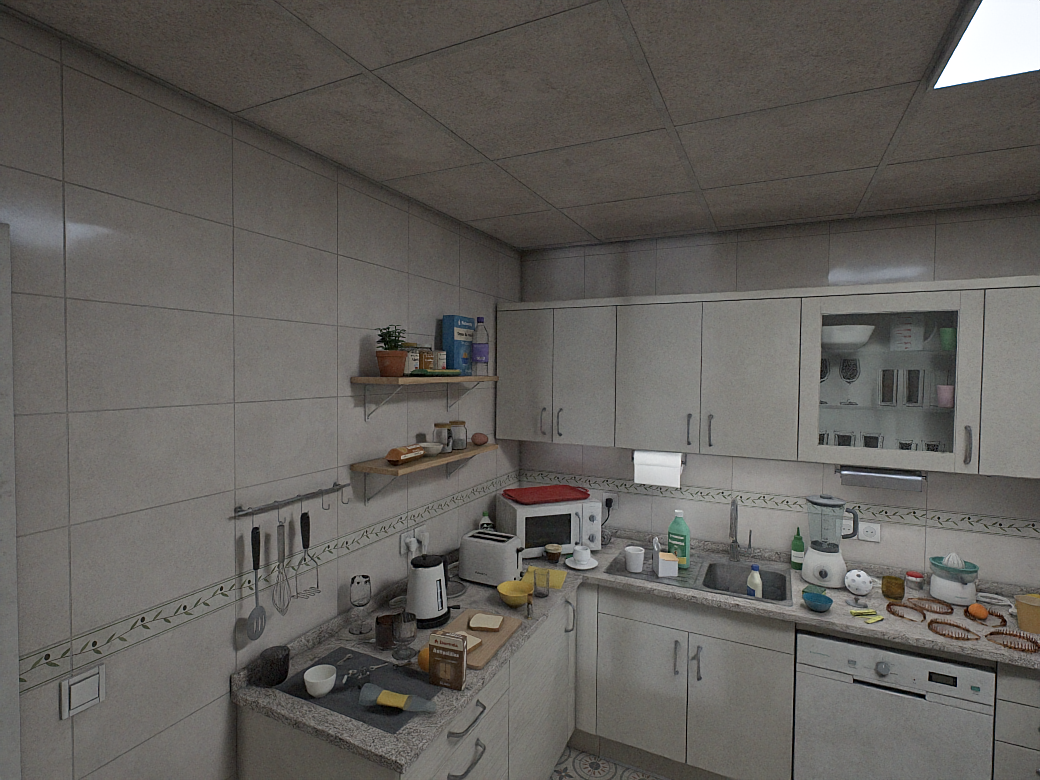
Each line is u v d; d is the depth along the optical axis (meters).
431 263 2.373
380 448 2.093
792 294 2.276
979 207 2.251
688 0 1.013
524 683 1.970
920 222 2.343
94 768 1.227
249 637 1.518
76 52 1.166
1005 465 1.981
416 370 2.038
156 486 1.337
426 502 2.378
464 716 1.586
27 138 1.093
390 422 2.144
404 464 1.955
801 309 2.282
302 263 1.731
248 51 1.190
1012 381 1.967
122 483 1.267
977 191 2.066
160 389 1.340
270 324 1.627
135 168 1.277
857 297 2.174
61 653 1.165
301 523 1.676
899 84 1.300
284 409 1.680
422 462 1.999
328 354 1.840
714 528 2.752
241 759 1.546
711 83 1.305
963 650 1.820
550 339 2.776
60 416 1.154
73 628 1.184
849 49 1.163
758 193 2.112
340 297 1.885
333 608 1.886
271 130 1.586
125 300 1.264
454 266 2.542
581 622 2.473
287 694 1.519
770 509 2.635
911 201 2.194
